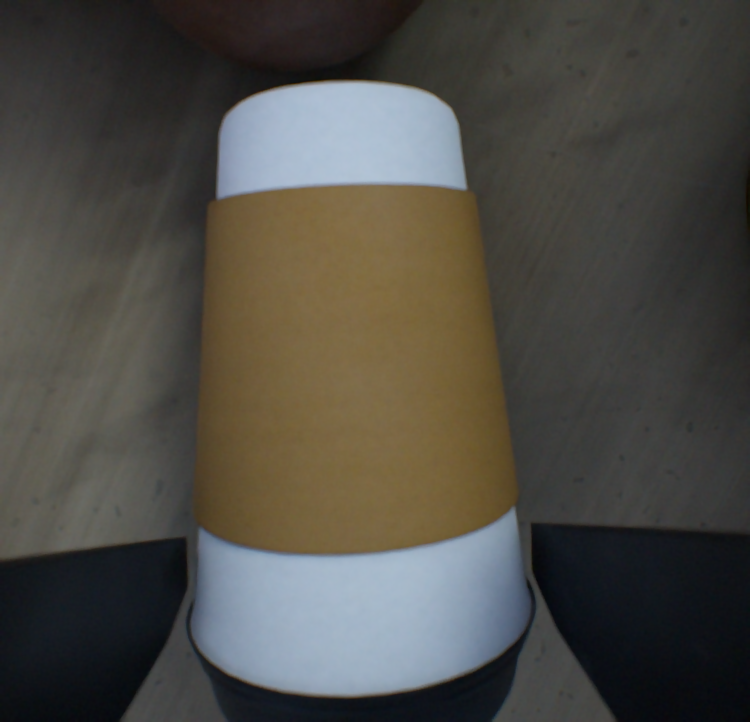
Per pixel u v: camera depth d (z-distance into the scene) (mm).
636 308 160
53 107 140
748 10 150
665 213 156
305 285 99
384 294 99
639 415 165
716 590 74
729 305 162
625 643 93
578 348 160
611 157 153
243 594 104
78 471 154
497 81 147
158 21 139
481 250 116
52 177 142
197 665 166
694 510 171
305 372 99
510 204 152
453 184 110
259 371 101
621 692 95
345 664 98
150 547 108
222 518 106
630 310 160
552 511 168
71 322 148
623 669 94
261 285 101
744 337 164
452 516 102
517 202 152
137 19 138
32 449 152
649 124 152
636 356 162
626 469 167
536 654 175
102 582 94
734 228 159
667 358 163
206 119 143
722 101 153
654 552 84
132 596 102
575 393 162
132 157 143
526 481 166
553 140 151
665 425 166
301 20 98
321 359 98
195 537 160
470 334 107
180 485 157
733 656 73
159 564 111
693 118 153
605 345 161
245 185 106
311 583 99
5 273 145
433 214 103
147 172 144
